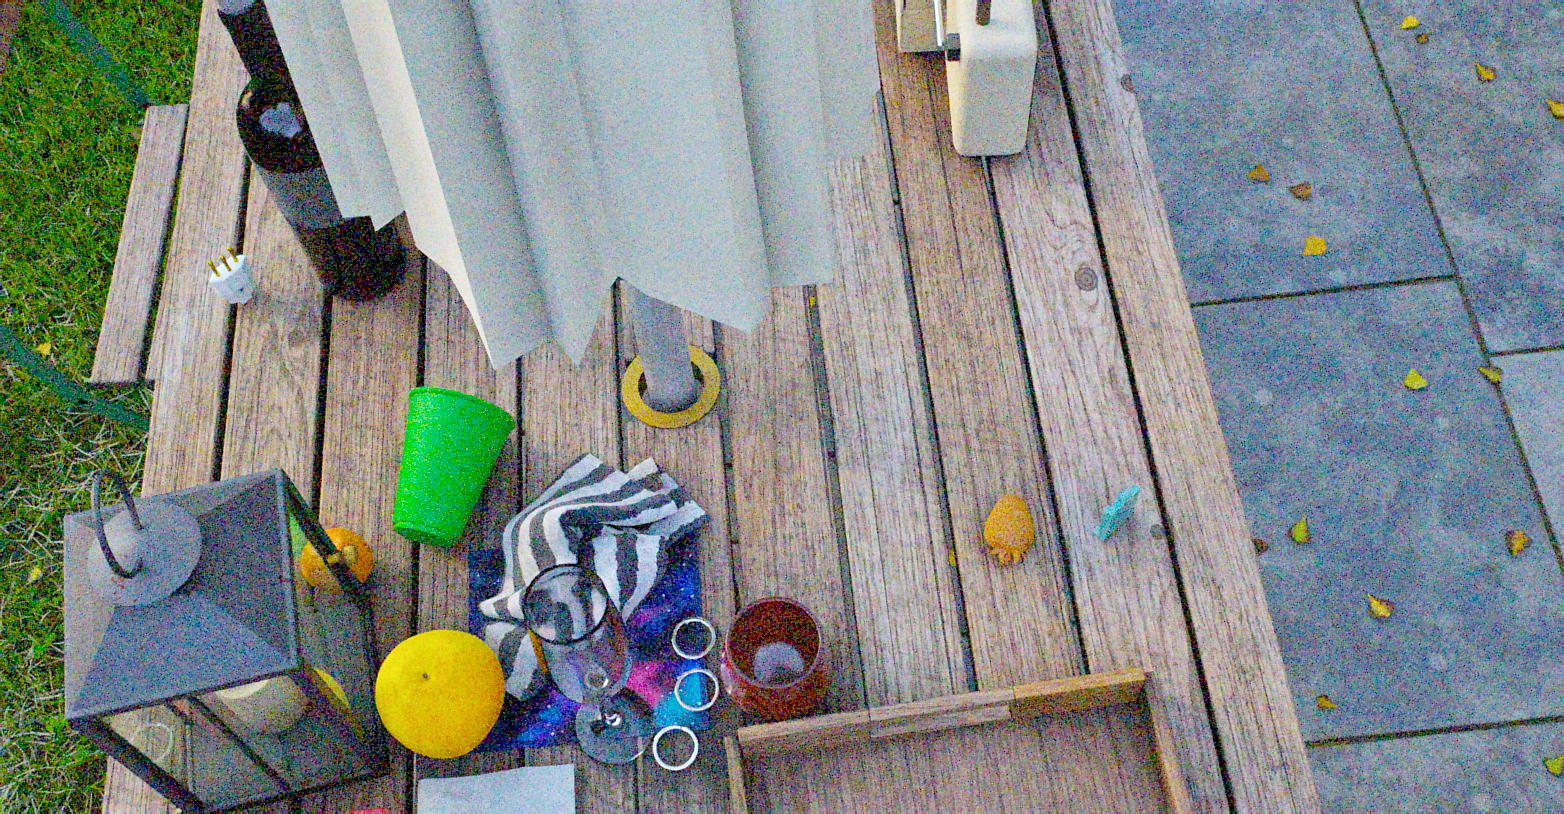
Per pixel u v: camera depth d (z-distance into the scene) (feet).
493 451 3.942
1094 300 4.226
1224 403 6.830
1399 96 7.601
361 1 2.533
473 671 3.551
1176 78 7.736
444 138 2.559
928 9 4.542
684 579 3.884
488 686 3.561
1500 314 6.974
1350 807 5.952
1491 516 6.505
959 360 4.158
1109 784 3.558
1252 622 3.755
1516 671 6.178
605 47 2.487
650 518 3.854
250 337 4.322
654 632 3.820
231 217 4.531
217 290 4.282
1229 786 3.586
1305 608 6.351
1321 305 7.048
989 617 3.799
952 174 4.461
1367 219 7.260
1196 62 7.779
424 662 3.541
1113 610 3.790
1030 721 3.640
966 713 3.630
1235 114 7.605
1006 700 3.526
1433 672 6.193
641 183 2.748
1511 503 6.529
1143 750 3.591
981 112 4.296
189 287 4.417
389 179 3.046
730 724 3.704
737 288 2.944
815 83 2.710
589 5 2.414
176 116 5.952
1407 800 5.952
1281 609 6.355
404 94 2.654
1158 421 4.035
